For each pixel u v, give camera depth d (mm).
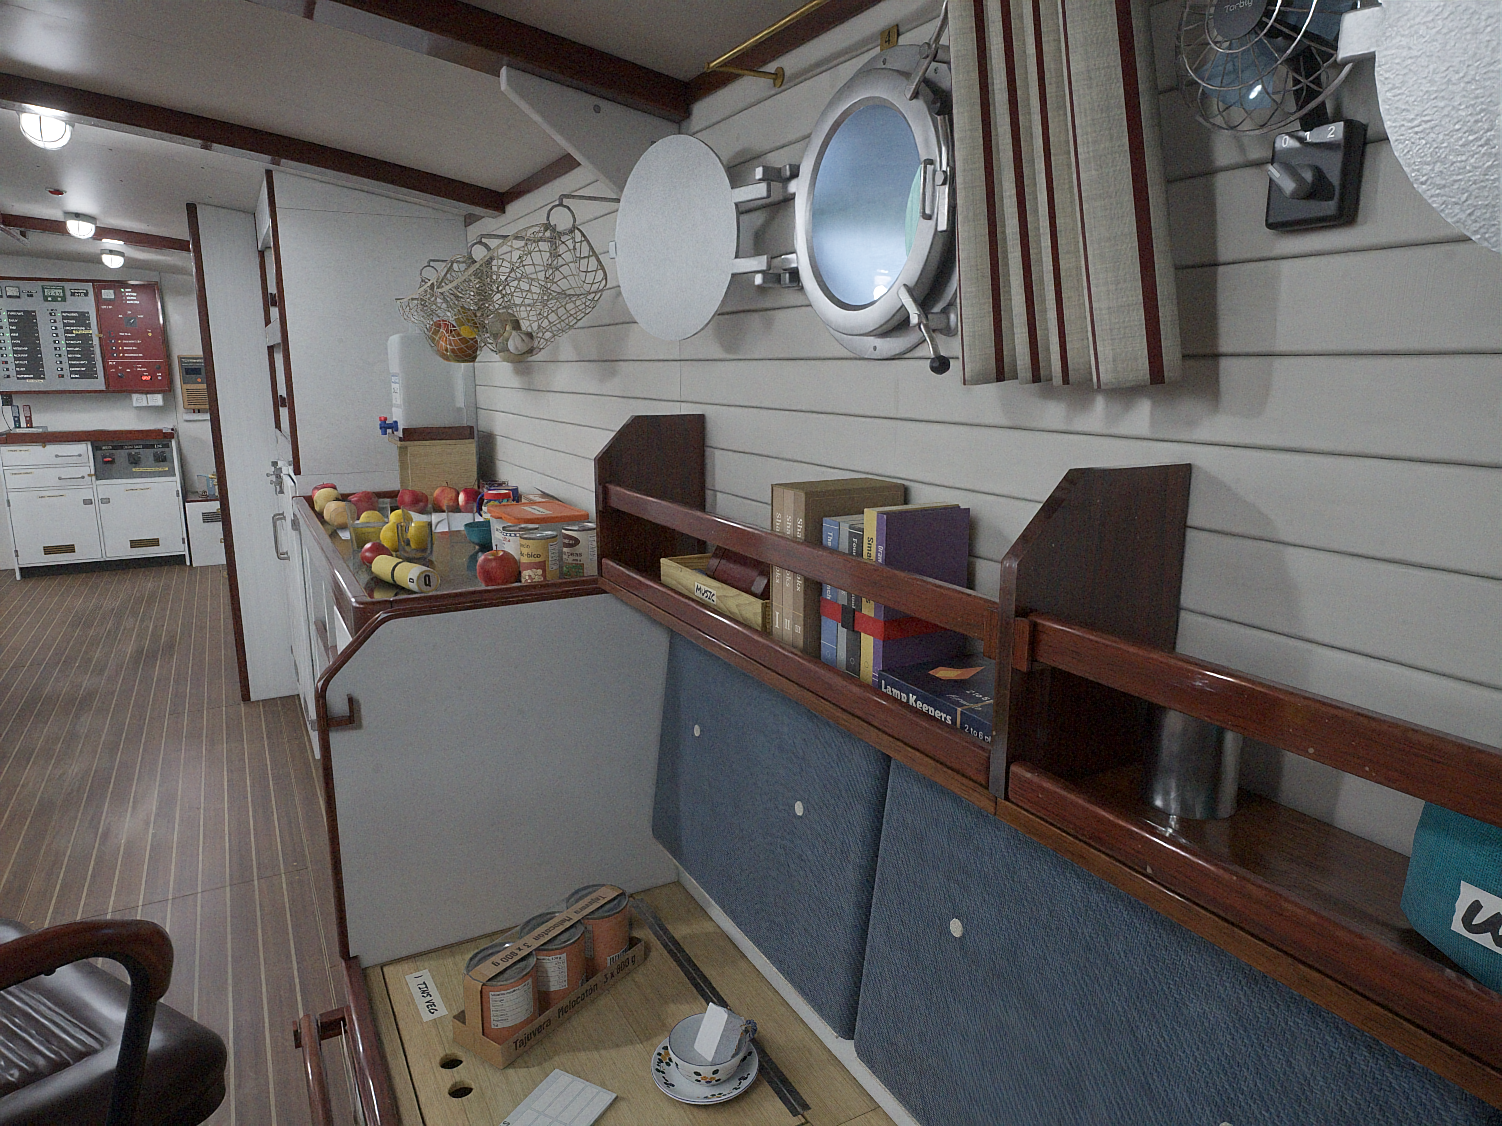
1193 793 757
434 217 2990
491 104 1874
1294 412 751
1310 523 748
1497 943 521
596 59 1517
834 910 1248
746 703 1465
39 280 6031
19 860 2629
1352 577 724
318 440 2944
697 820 1601
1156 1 825
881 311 1135
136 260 5873
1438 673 681
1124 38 725
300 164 2398
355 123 2153
